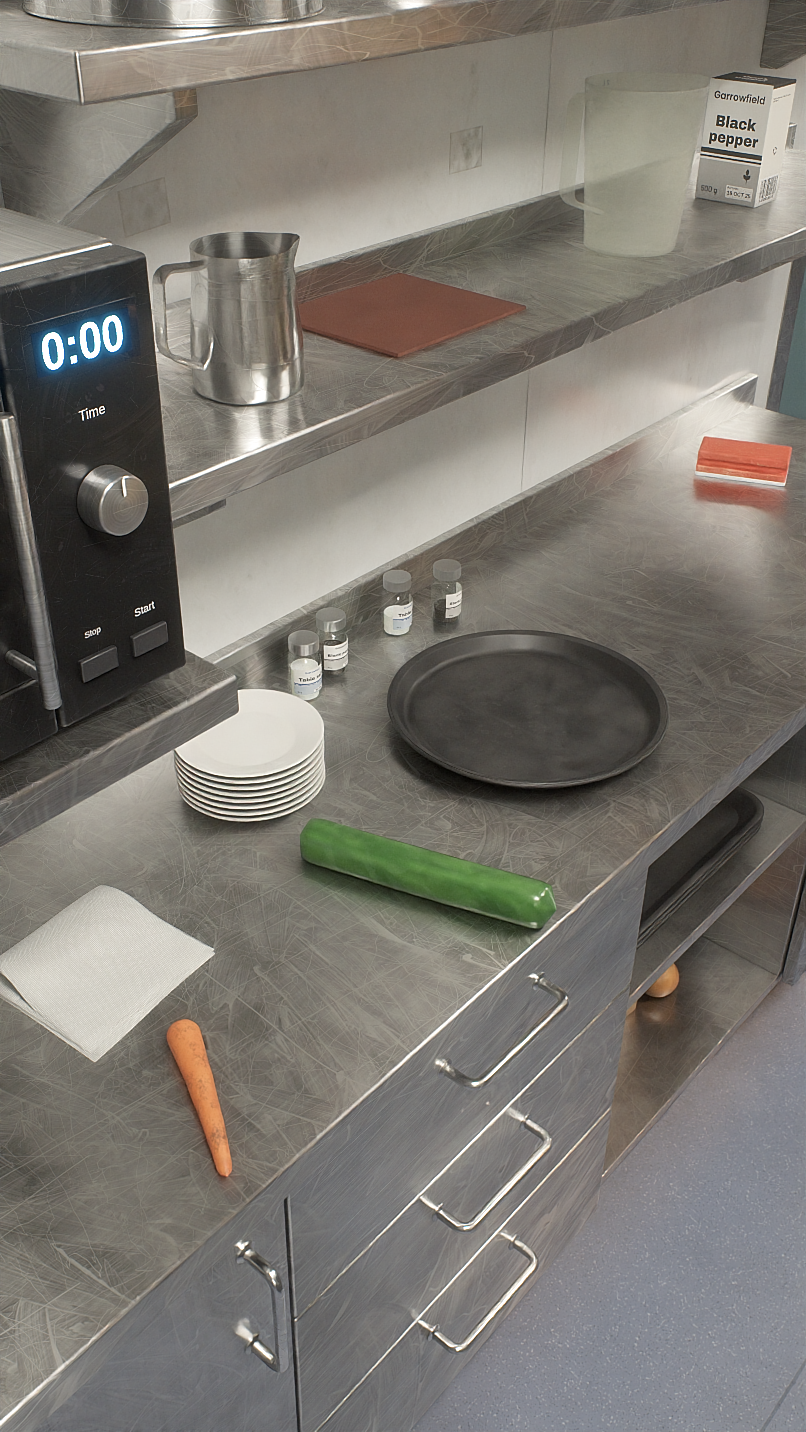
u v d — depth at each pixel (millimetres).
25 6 1057
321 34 1054
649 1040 2169
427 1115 1332
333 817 1477
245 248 1276
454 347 1408
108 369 805
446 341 1424
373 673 1728
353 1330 1395
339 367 1353
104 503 814
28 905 1353
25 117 1133
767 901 2236
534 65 1697
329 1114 1140
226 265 1193
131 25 990
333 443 1250
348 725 1628
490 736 1606
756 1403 1852
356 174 1530
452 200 1675
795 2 2041
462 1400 1848
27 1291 1002
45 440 790
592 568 1978
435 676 1718
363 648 1779
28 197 1178
